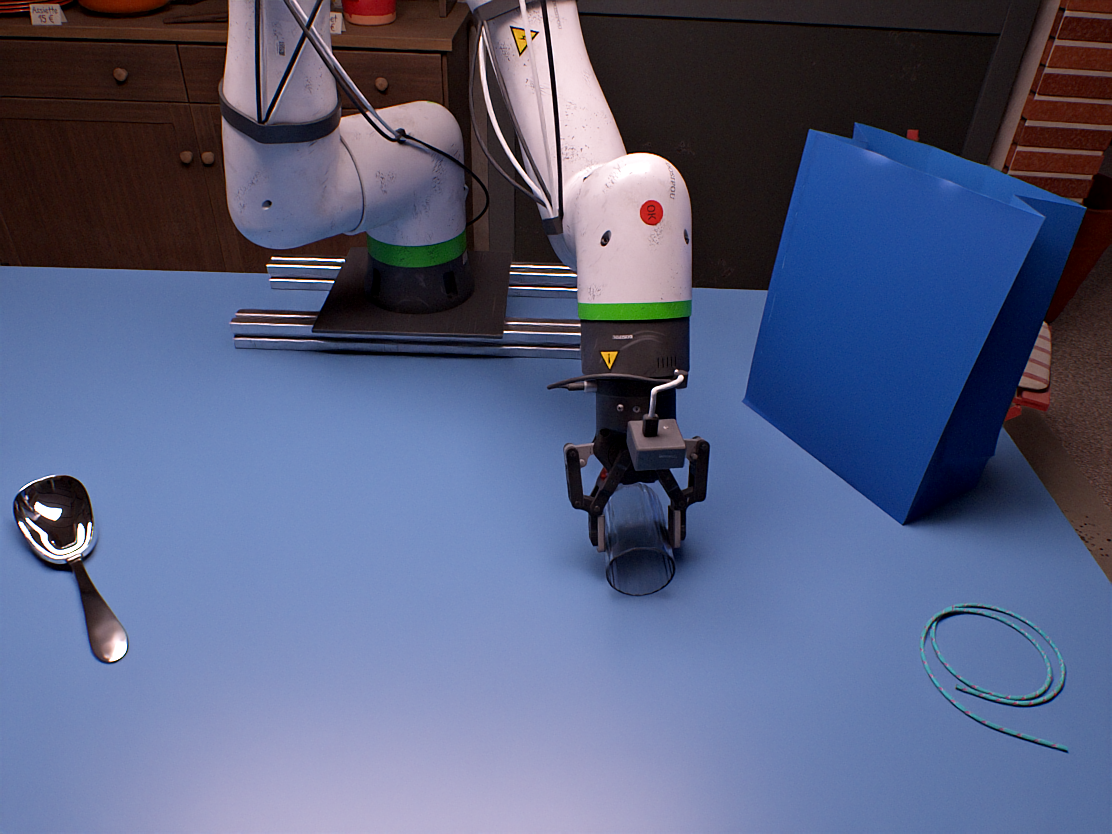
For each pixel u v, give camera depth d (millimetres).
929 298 793
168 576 789
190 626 742
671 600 789
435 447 961
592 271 716
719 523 877
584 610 776
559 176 742
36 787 615
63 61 2131
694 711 693
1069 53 1950
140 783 622
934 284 786
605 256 704
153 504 867
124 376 1053
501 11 770
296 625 748
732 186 2158
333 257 1255
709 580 812
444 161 1023
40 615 745
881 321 843
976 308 757
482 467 936
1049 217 737
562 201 767
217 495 882
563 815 616
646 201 688
